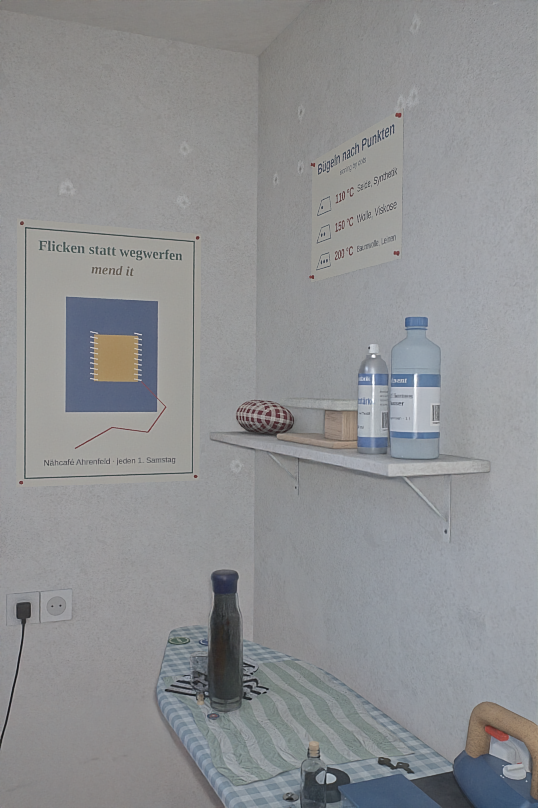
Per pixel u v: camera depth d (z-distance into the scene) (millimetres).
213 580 1561
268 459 2247
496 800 976
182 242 2243
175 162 2231
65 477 2135
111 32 2154
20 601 2090
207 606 2299
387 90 1652
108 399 2174
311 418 1988
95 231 2149
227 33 2173
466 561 1404
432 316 1501
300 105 2050
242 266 2315
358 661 1765
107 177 2160
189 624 2279
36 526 2110
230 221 2298
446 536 1451
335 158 1866
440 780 1098
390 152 1639
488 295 1348
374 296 1701
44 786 2134
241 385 2323
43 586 2121
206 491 2289
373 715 1561
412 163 1565
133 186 2187
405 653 1587
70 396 2135
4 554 2081
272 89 2222
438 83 1484
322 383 1931
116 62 2162
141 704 2231
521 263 1272
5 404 2073
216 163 2277
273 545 2213
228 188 2293
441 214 1475
